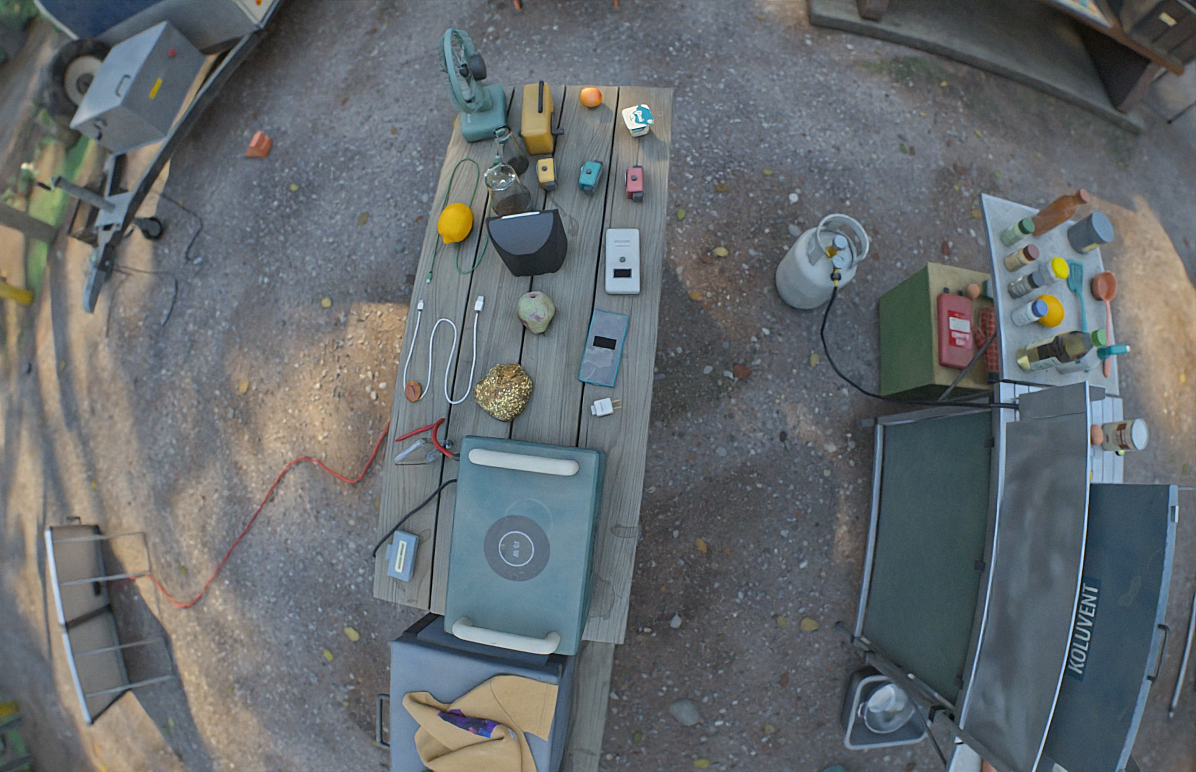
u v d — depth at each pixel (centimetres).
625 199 99.1
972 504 95.5
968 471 99.3
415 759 79.8
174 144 179.5
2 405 207.5
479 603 66.1
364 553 170.2
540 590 65.9
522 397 90.9
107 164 215.0
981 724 67.9
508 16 210.6
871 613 134.4
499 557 67.0
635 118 96.8
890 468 140.5
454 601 66.4
